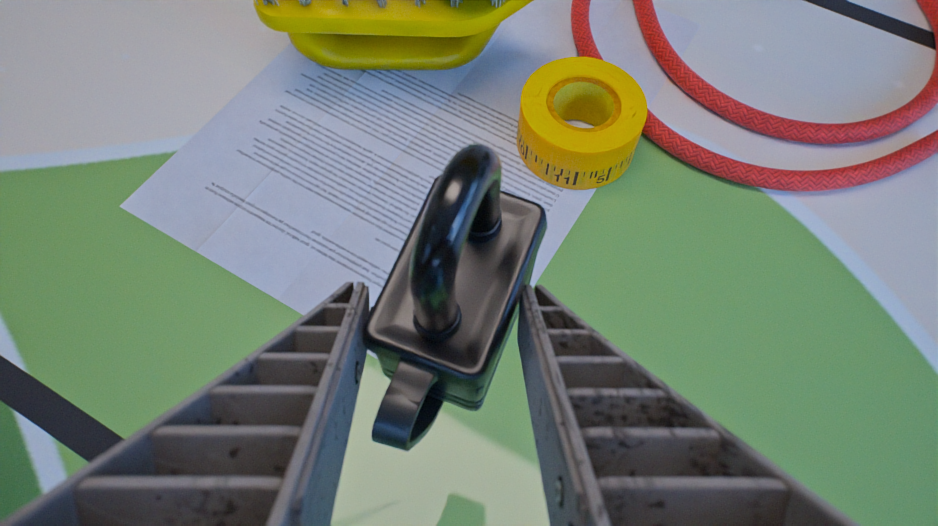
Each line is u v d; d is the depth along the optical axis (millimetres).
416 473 311
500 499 307
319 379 122
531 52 438
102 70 421
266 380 122
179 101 411
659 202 386
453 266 118
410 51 416
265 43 435
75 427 317
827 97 426
